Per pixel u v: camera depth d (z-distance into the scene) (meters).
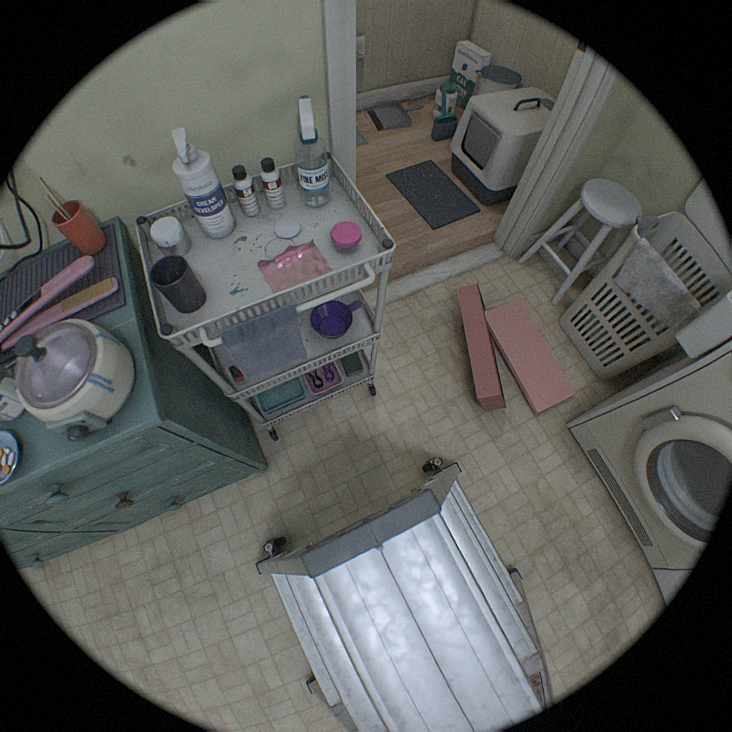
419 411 1.310
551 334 1.442
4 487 0.421
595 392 1.337
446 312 1.484
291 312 0.553
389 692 0.388
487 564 0.642
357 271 0.613
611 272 1.098
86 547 1.104
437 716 0.373
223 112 0.568
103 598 1.037
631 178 1.182
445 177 1.811
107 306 0.534
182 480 0.831
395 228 1.675
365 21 1.604
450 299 1.510
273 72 0.544
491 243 1.637
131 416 0.466
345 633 0.418
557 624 1.012
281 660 0.984
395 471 1.223
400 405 1.319
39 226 0.536
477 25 1.769
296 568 0.500
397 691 0.388
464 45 1.809
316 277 0.580
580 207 1.218
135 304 0.550
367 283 0.584
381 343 1.425
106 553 1.099
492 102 1.466
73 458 0.446
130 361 0.470
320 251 0.662
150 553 1.106
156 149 0.568
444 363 1.389
